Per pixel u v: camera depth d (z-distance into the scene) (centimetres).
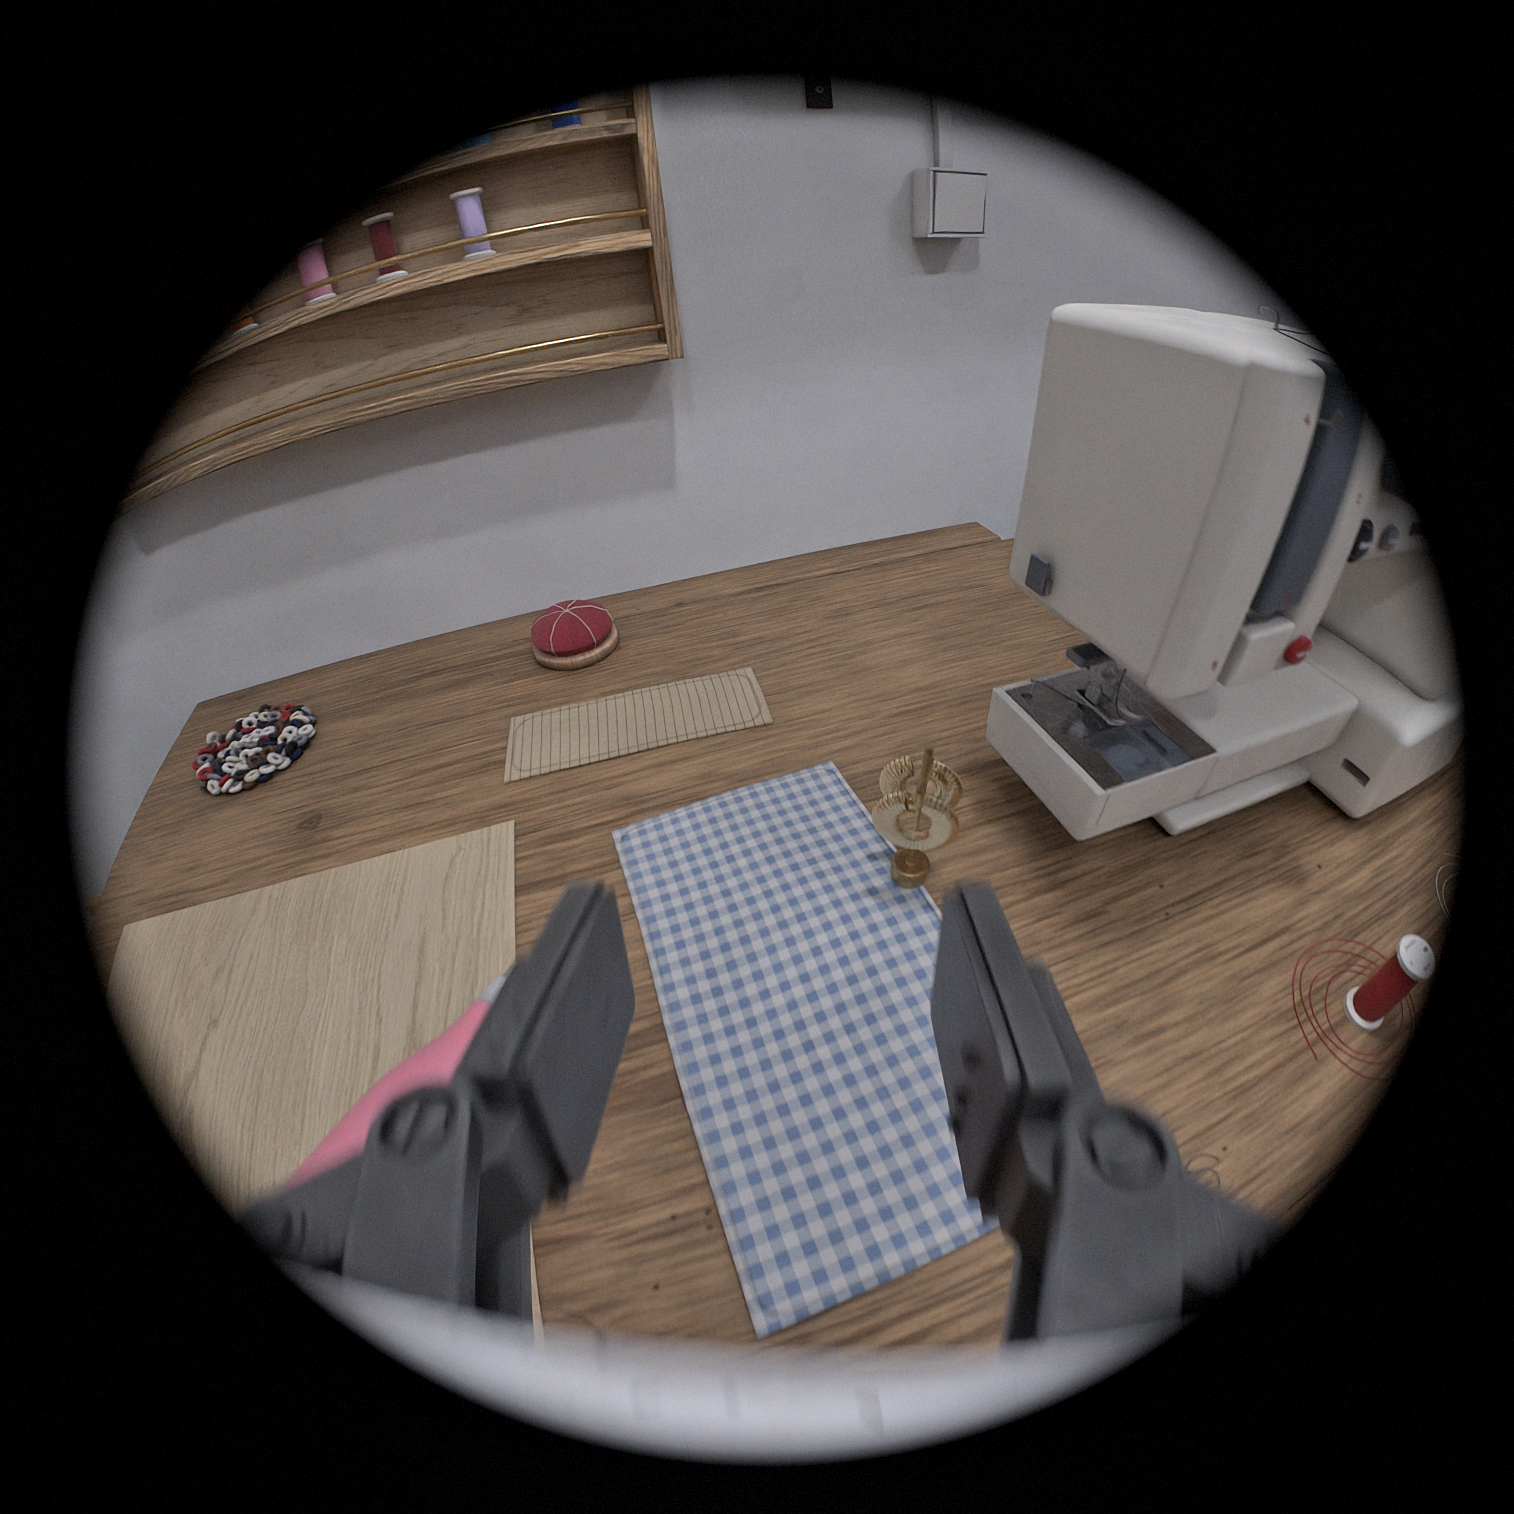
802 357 59.0
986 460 72.3
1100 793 30.5
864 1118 27.9
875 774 44.7
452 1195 5.6
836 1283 22.9
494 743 50.9
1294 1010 29.0
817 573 69.2
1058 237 56.4
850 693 52.1
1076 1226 5.1
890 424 66.1
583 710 53.0
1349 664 36.8
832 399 62.6
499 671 59.2
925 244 54.4
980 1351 20.6
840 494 70.1
